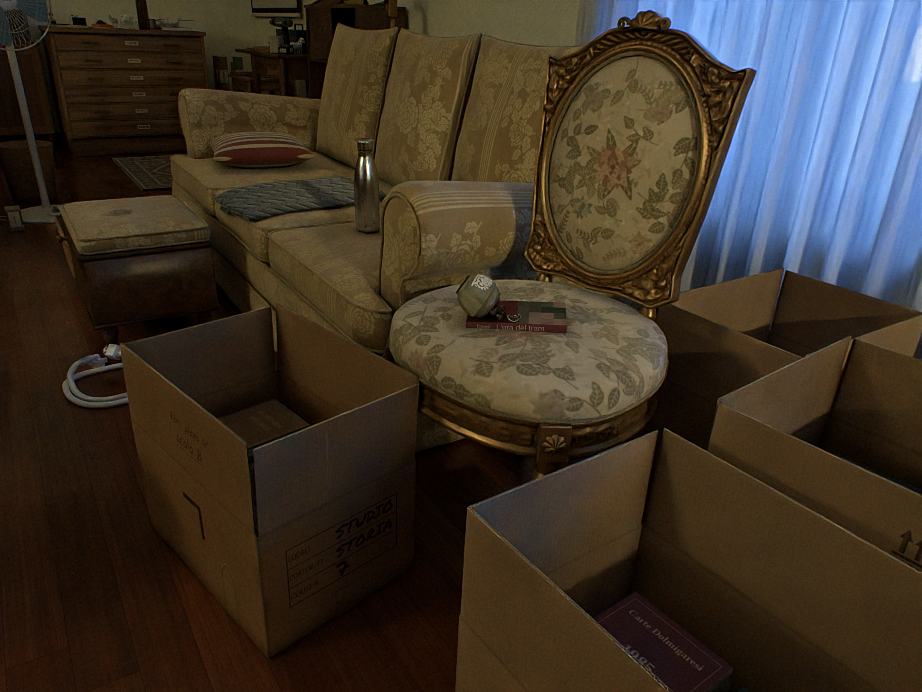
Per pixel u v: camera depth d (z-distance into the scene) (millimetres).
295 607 1139
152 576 1297
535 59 1896
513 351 1124
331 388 1377
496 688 879
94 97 4984
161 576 1298
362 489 1159
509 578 798
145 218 2107
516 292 1365
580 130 1331
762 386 1126
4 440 1690
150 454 1292
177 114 5314
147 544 1376
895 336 1460
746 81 1124
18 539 1375
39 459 1624
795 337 1786
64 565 1315
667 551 1076
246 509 1027
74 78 4878
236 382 1458
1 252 3005
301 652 1153
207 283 2183
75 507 1471
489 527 813
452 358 1127
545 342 1154
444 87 2238
